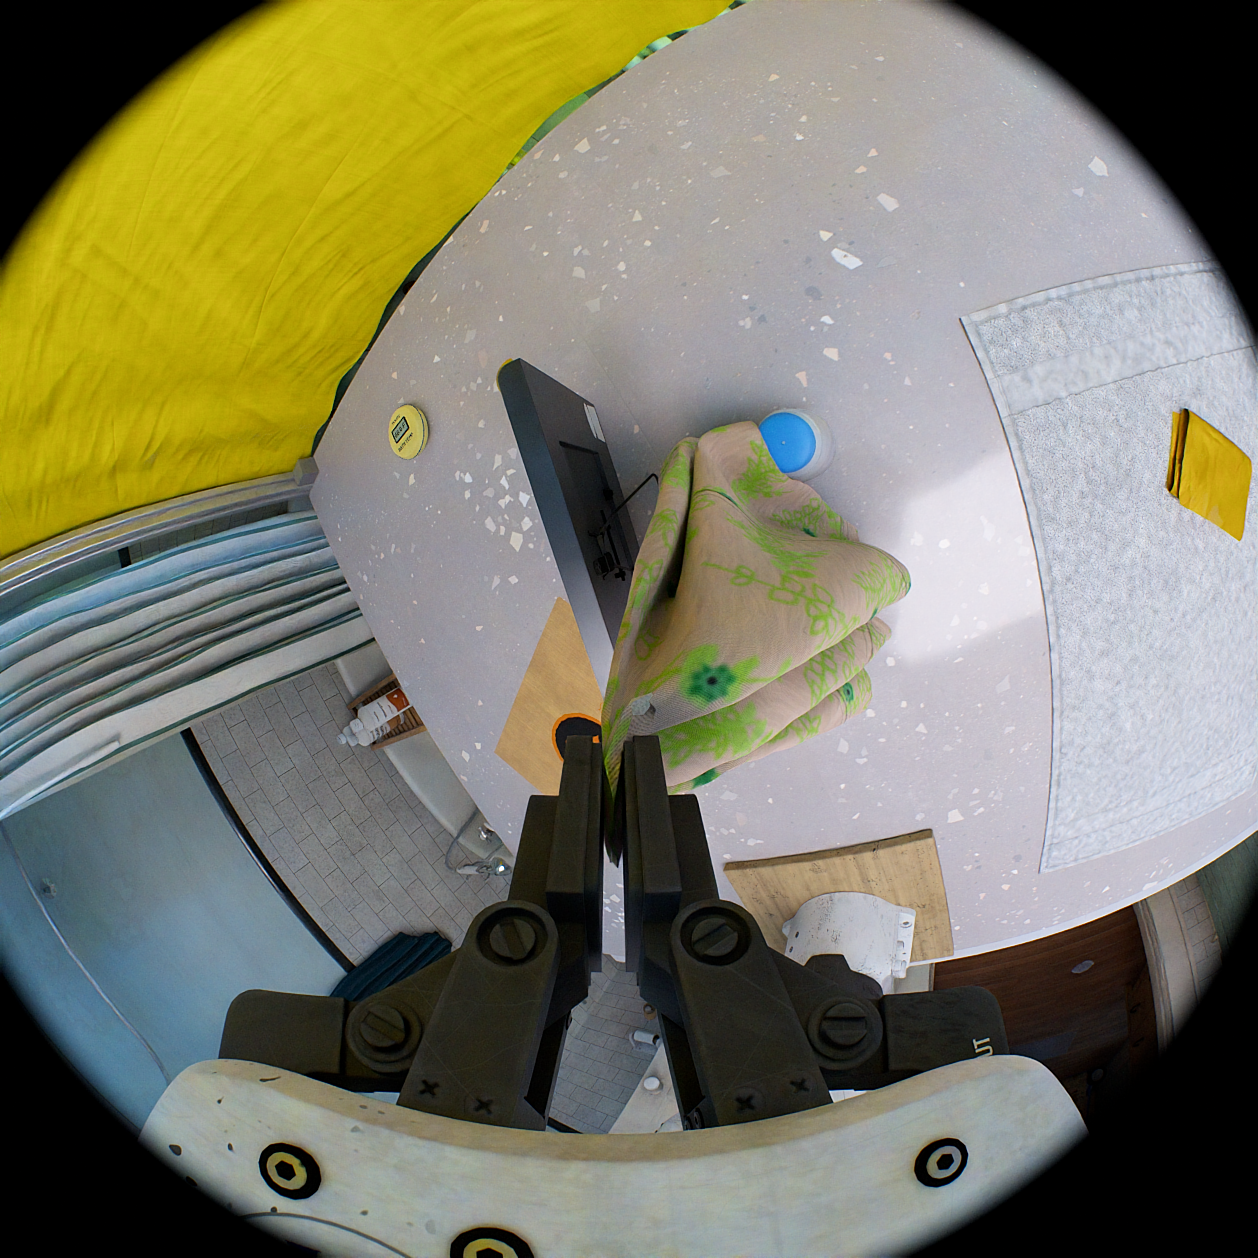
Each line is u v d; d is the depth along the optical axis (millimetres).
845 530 322
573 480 300
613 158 295
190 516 512
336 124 181
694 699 102
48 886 405
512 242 378
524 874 63
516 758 661
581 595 274
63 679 392
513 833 759
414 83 180
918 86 131
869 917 399
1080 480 216
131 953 546
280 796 1188
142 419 335
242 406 470
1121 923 753
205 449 479
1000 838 335
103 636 487
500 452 483
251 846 1032
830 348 293
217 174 152
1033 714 292
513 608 554
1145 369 142
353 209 297
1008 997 1132
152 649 590
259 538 858
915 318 249
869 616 182
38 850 426
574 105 516
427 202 340
